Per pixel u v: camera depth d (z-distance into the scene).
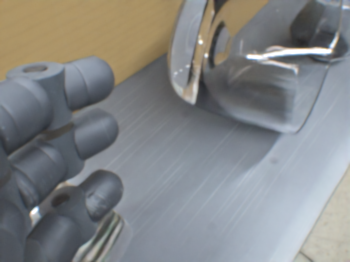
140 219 0.200
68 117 0.099
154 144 0.230
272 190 0.217
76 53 0.203
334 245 1.116
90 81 0.100
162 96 0.255
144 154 0.225
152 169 0.219
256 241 0.197
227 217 0.204
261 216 0.206
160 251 0.190
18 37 0.166
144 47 0.252
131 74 0.262
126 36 0.228
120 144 0.228
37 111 0.086
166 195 0.210
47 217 0.108
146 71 0.268
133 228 0.196
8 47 0.165
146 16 0.231
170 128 0.238
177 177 0.217
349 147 0.240
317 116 0.254
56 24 0.178
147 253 0.189
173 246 0.192
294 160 0.231
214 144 0.233
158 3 0.232
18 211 0.085
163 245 0.192
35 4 0.162
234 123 0.245
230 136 0.238
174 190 0.212
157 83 0.262
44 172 0.099
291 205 0.212
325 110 0.258
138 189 0.210
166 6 0.241
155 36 0.254
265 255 0.193
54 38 0.183
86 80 0.099
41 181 0.097
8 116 0.078
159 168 0.220
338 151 0.238
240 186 0.217
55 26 0.179
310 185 0.221
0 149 0.077
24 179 0.093
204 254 0.191
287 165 0.228
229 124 0.244
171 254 0.190
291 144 0.238
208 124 0.243
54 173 0.102
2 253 0.070
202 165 0.223
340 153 0.237
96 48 0.213
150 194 0.209
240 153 0.231
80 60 0.102
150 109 0.247
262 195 0.214
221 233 0.198
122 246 0.153
